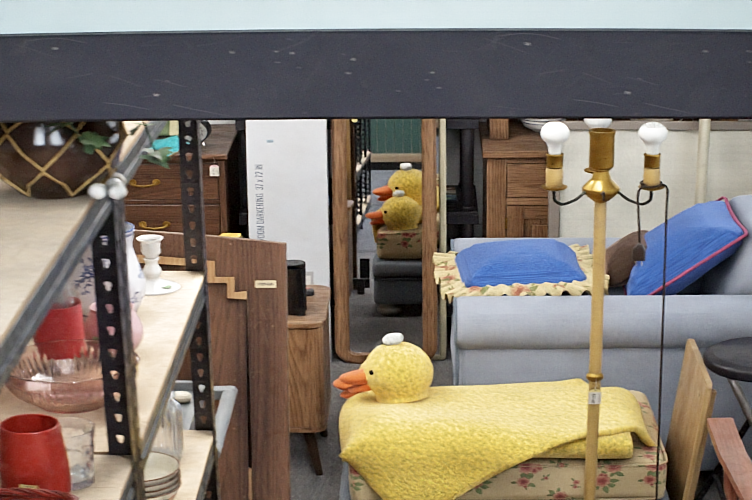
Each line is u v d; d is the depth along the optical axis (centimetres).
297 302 535.9
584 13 194.8
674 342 517.2
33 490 229.3
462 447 462.2
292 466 558.8
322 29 195.3
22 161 225.8
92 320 299.1
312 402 541.1
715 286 546.7
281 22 195.9
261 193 631.0
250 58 195.1
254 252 430.9
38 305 200.0
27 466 231.6
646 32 193.3
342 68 195.3
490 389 489.1
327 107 196.9
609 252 550.9
